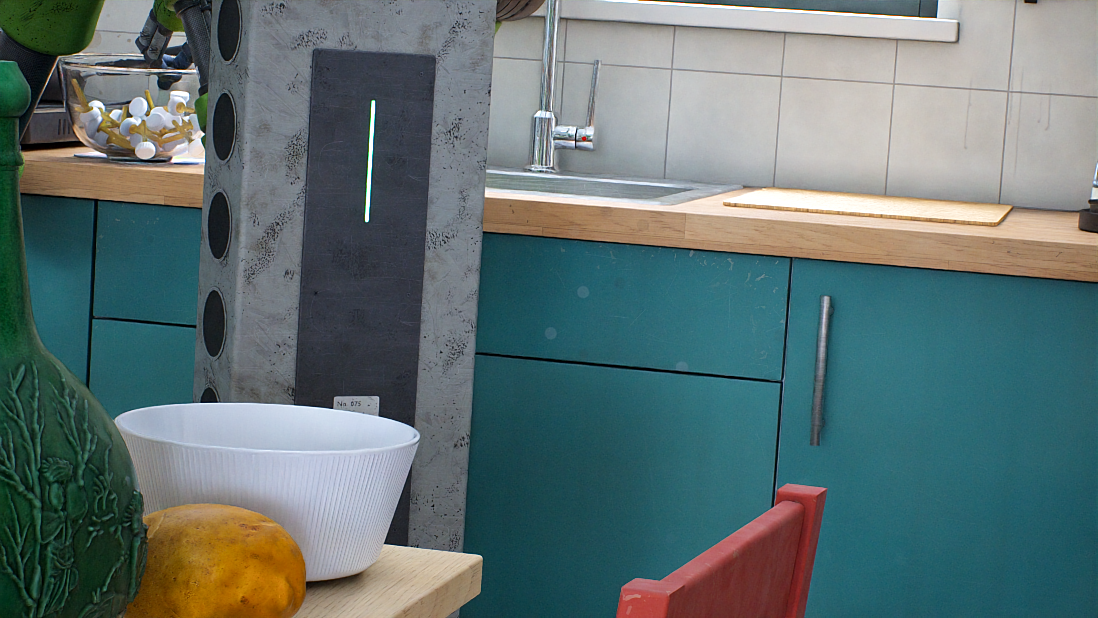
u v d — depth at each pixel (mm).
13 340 1362
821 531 3030
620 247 3057
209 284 2528
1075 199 3491
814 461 3024
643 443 3071
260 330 2472
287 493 1667
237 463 1657
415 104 2508
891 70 3534
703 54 3594
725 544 1492
